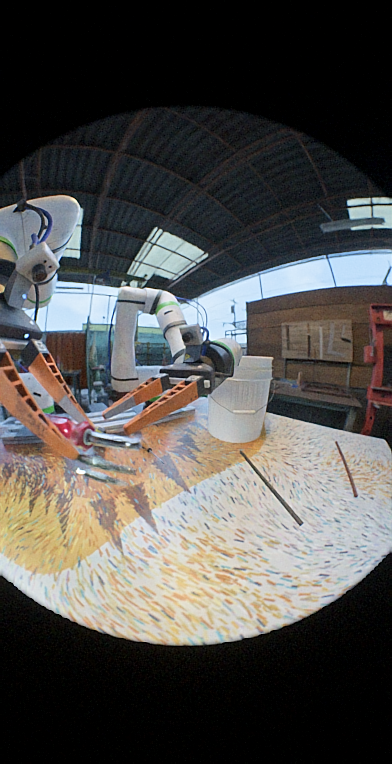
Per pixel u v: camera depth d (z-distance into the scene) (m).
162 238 2.871
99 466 0.083
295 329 1.200
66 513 0.163
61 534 0.107
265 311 1.506
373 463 0.168
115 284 5.270
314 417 1.124
